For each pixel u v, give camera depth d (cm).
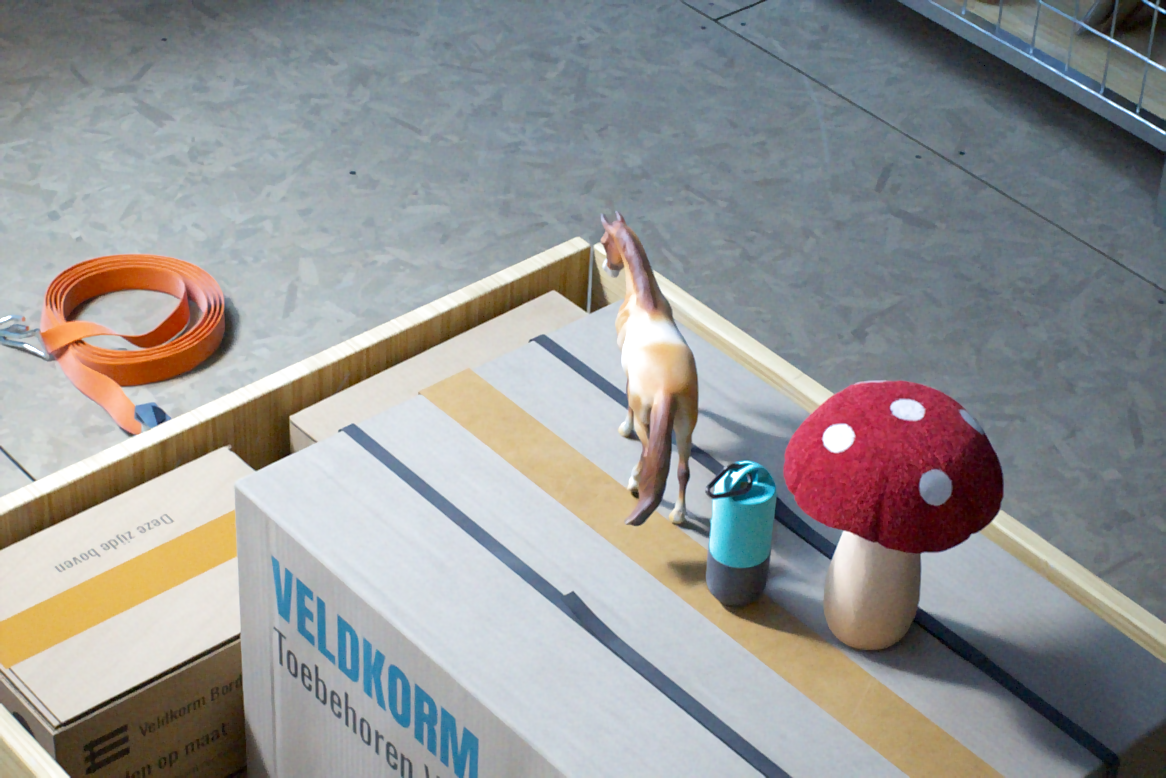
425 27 353.7
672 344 192.5
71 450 280.4
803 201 324.3
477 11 357.6
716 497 182.4
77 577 216.3
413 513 196.3
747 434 205.4
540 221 318.3
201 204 318.1
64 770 205.4
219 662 211.6
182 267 301.9
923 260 315.5
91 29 350.0
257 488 197.7
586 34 354.0
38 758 197.4
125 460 226.3
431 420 205.1
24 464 278.2
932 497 174.3
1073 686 184.5
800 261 314.1
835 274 312.3
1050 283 312.9
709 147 333.1
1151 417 293.2
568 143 332.3
